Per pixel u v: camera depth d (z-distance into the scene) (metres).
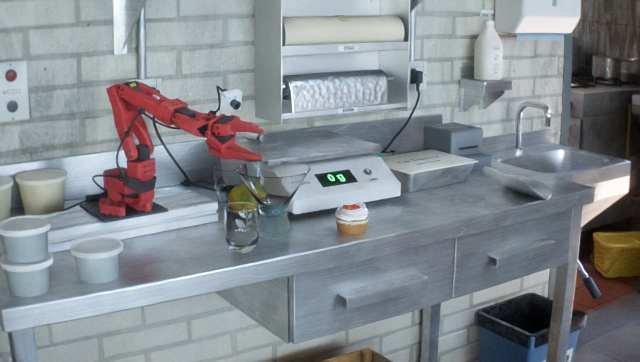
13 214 1.618
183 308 1.984
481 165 2.062
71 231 1.400
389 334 2.408
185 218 1.557
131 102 1.402
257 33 1.940
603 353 2.958
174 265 1.340
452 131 2.053
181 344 2.001
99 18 1.718
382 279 1.566
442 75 2.331
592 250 4.208
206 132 1.340
